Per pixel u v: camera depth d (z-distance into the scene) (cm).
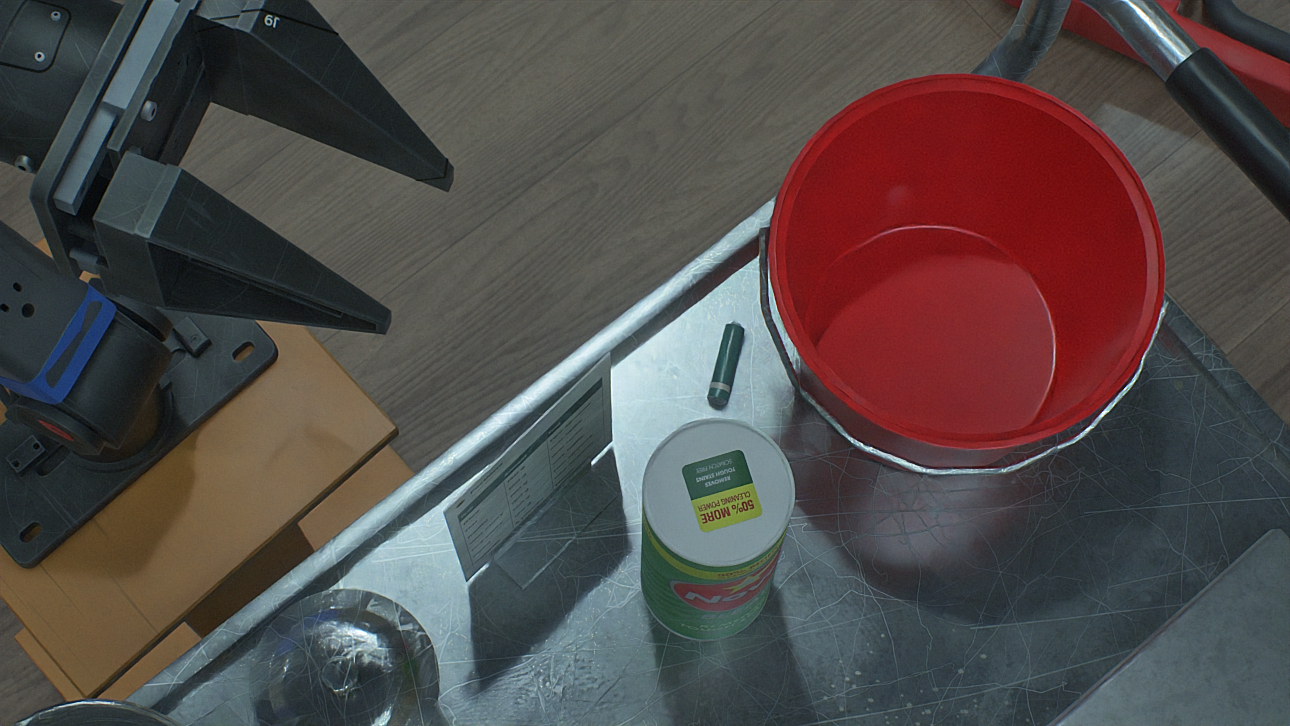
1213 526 115.7
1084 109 215.1
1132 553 115.2
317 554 114.0
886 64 216.4
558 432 105.6
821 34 217.4
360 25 217.5
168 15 69.9
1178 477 116.5
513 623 114.0
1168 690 109.1
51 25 70.0
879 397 117.2
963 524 115.7
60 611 123.3
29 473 124.6
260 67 72.3
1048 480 116.4
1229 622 110.1
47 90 69.6
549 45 216.9
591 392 104.9
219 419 126.7
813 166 107.2
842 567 115.0
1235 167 213.4
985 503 116.0
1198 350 117.5
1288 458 115.8
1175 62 112.0
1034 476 116.5
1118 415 117.5
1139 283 106.3
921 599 114.5
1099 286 112.1
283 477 125.7
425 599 114.4
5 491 124.3
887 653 113.6
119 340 113.0
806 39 217.2
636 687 113.1
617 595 114.5
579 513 115.4
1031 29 122.3
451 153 213.4
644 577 109.9
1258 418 116.4
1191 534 115.5
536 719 112.6
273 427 126.6
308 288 71.4
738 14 218.0
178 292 73.7
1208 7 214.5
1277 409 206.1
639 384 117.9
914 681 113.2
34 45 69.7
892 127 110.2
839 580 114.8
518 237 210.9
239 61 72.4
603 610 114.3
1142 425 117.3
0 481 124.5
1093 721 108.6
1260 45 214.3
